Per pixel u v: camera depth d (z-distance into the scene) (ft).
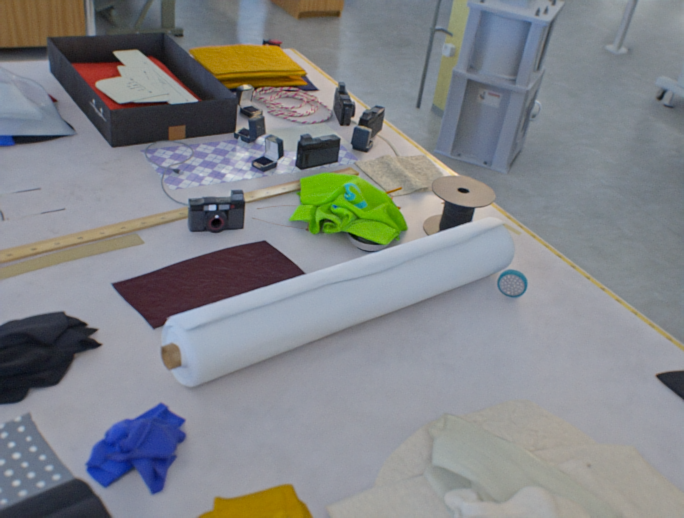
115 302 5.423
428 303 5.907
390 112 16.482
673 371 5.607
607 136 16.936
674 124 17.988
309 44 19.227
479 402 5.087
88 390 4.719
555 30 22.943
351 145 7.980
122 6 19.499
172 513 4.091
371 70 18.357
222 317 4.775
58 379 4.722
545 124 17.052
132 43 8.688
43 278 5.536
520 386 5.272
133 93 7.712
